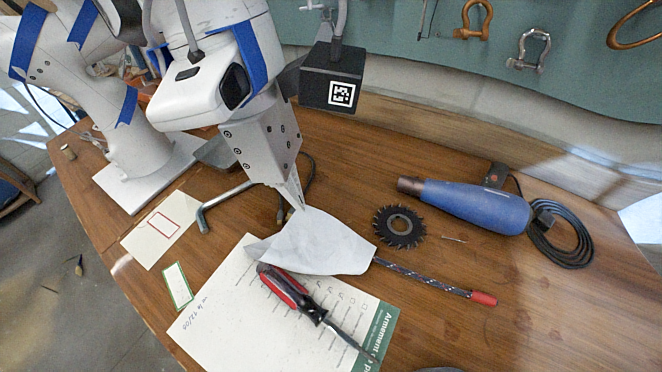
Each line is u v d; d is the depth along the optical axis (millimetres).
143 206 472
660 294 257
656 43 222
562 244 337
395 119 578
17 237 1507
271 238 401
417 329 285
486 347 255
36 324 1021
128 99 439
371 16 427
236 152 217
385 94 568
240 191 479
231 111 138
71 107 914
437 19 367
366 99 586
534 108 386
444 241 374
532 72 328
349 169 513
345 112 166
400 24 409
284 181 239
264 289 340
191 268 370
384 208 421
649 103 250
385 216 410
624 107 265
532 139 415
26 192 1667
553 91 322
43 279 1233
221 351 280
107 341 991
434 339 274
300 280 347
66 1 267
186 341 289
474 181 463
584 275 289
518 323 266
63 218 1641
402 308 307
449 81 460
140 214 461
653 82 239
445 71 450
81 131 801
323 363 267
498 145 466
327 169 518
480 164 498
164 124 137
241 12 132
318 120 667
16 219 1666
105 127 429
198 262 377
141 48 1067
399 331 286
